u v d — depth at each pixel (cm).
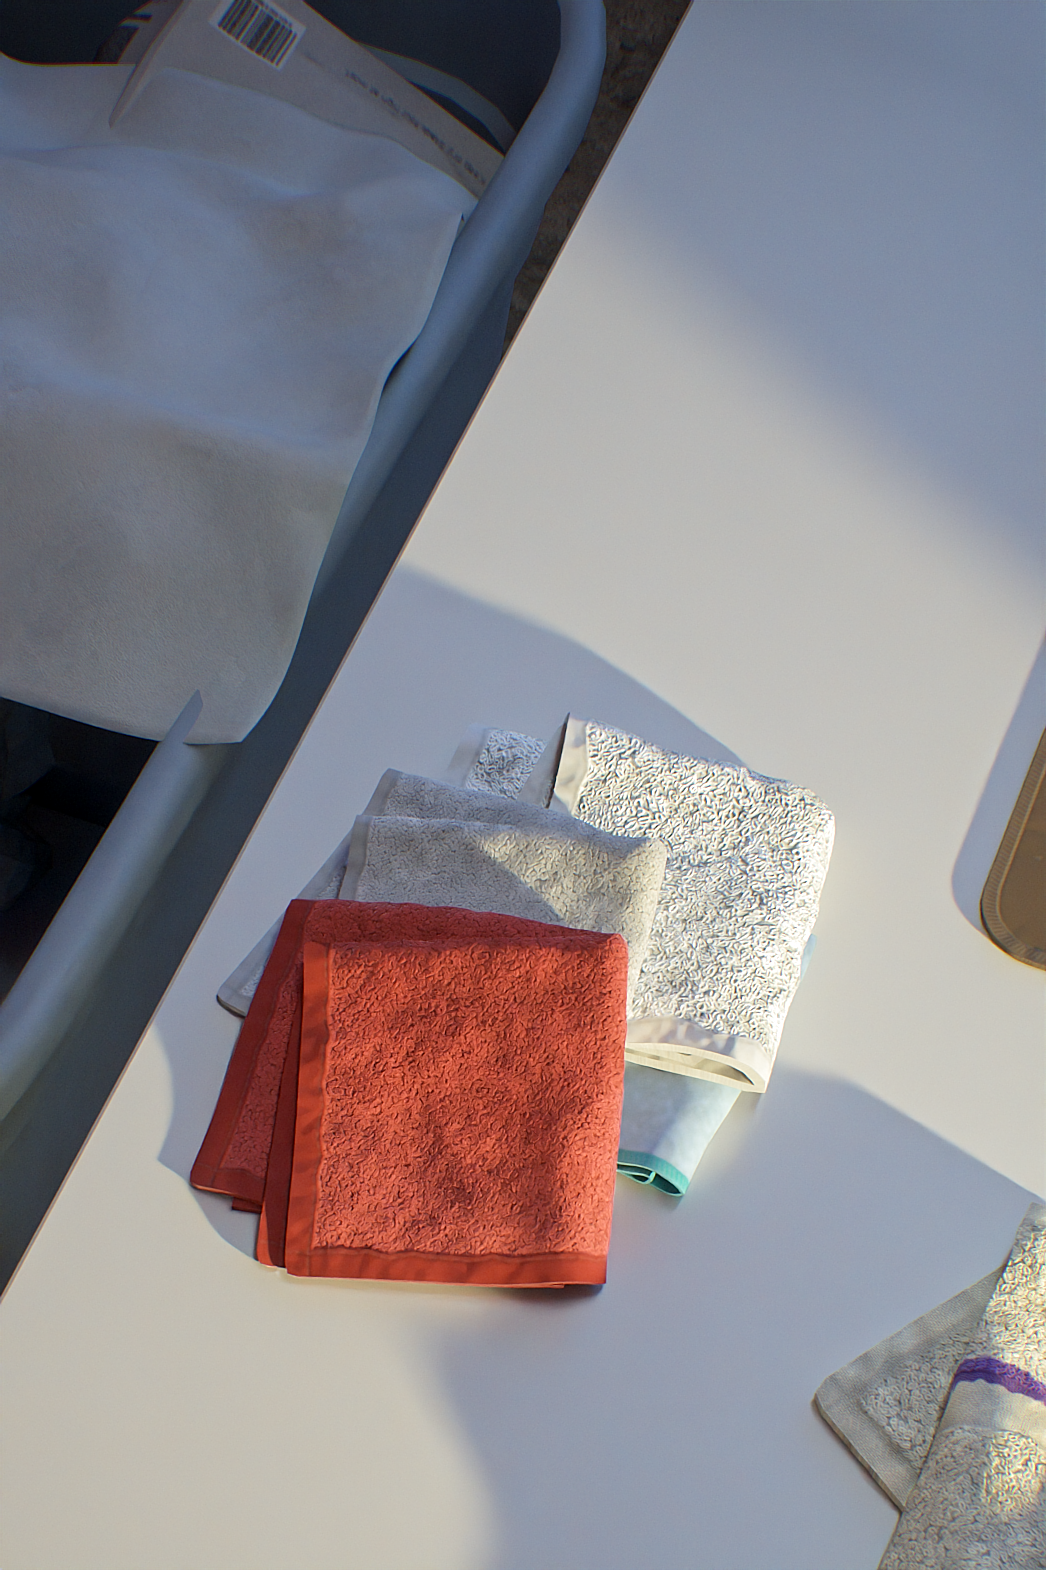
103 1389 88.8
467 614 102.8
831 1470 87.9
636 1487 87.5
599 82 154.4
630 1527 86.9
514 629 102.5
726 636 102.5
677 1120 92.3
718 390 107.7
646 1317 90.2
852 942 96.7
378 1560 86.3
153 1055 94.2
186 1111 93.3
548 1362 89.4
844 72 115.3
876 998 95.7
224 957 96.0
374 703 100.9
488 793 96.8
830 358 108.5
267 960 95.6
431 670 101.6
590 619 102.8
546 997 91.6
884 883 97.8
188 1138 92.8
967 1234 91.7
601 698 101.2
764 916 94.6
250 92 155.7
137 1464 87.6
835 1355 89.7
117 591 133.9
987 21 116.6
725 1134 93.2
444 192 149.6
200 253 145.4
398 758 99.9
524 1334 89.8
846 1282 90.8
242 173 150.5
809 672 101.8
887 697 101.4
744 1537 86.8
